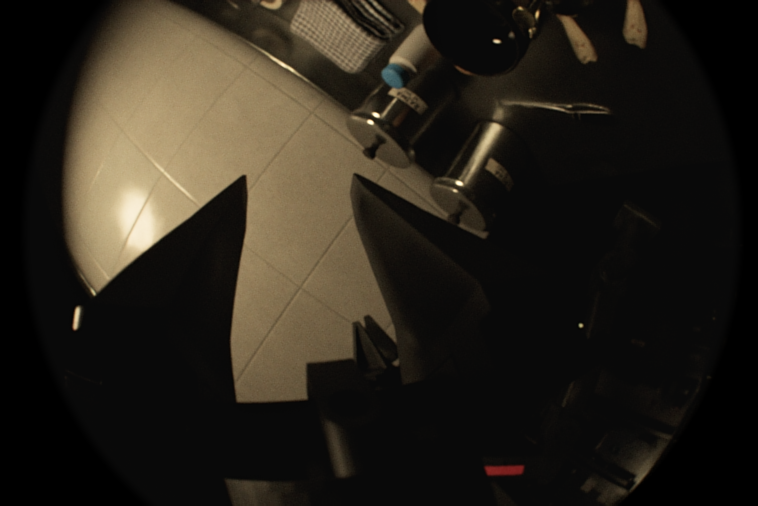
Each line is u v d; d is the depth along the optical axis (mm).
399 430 71
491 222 495
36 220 1581
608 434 1145
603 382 1523
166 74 542
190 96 561
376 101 467
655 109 228
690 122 183
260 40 569
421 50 387
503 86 417
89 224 494
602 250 1714
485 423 63
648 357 908
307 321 623
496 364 54
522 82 382
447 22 321
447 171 514
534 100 396
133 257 532
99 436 849
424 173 664
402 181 667
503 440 1893
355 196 118
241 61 587
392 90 466
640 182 1237
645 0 113
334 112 635
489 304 57
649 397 1057
